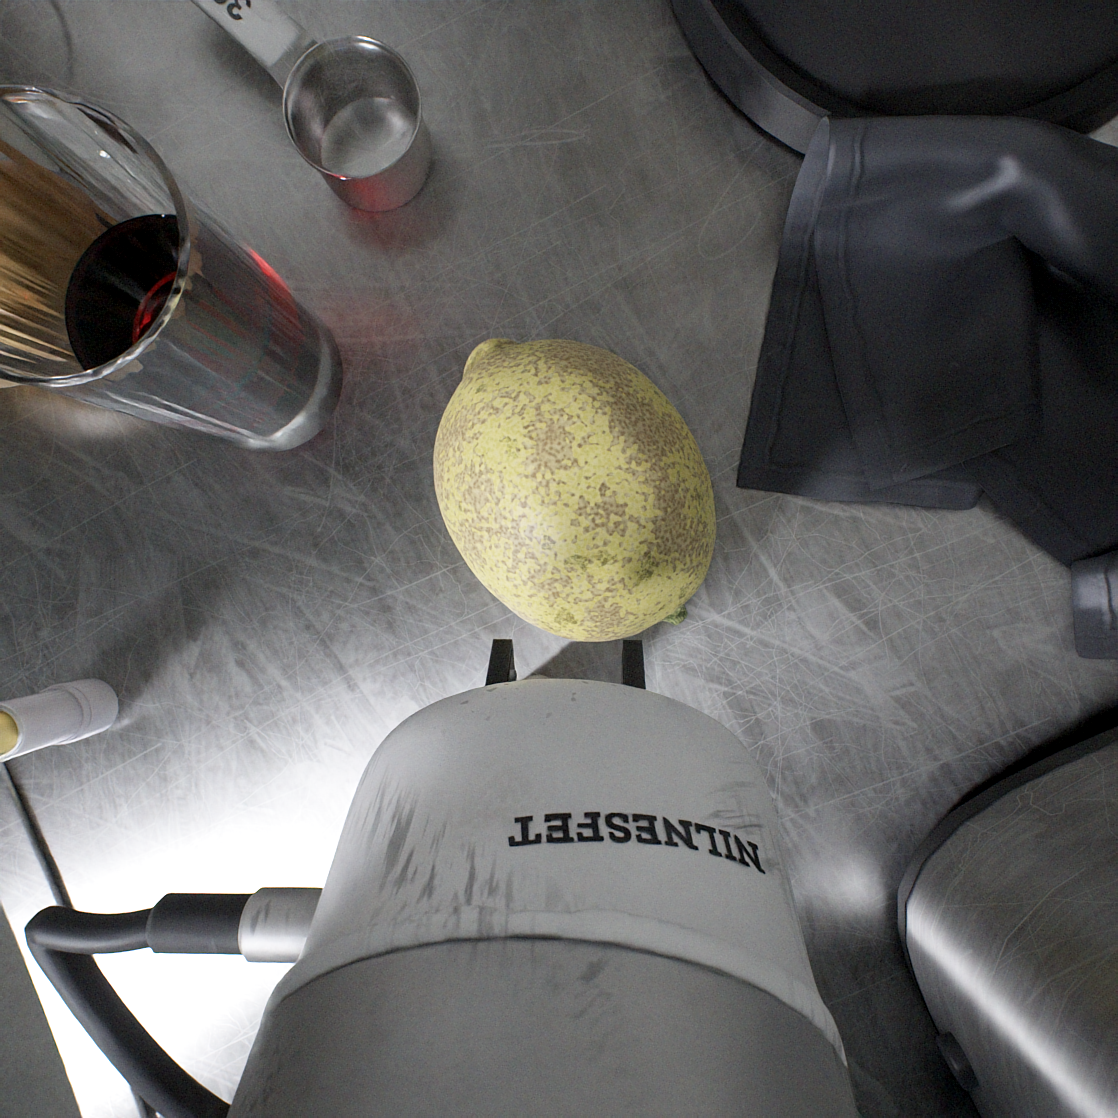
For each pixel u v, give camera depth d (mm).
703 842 112
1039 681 263
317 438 270
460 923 86
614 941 85
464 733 127
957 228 250
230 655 273
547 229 266
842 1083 90
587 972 81
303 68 243
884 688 265
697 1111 74
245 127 270
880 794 265
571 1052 75
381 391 269
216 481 272
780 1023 86
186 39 270
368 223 269
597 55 265
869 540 264
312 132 259
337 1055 80
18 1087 1208
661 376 266
